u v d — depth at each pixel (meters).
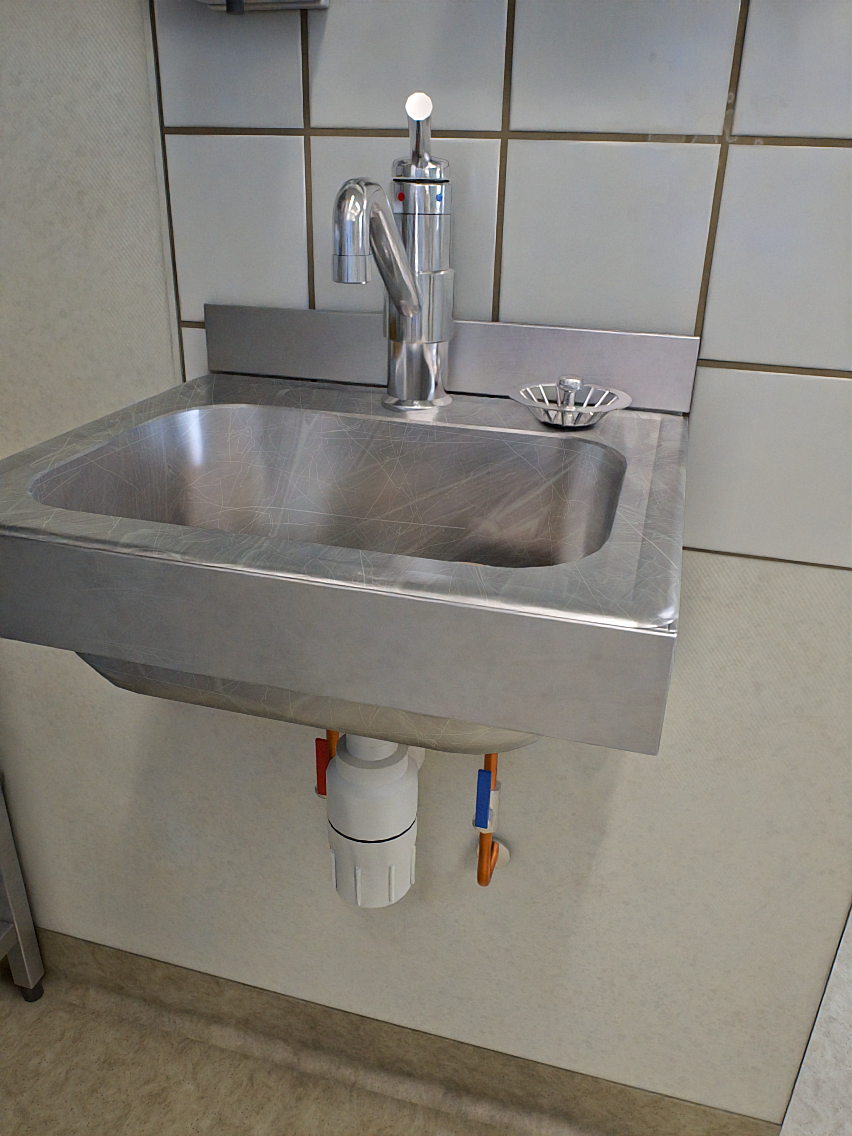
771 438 0.662
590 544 0.605
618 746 0.383
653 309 0.648
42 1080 1.076
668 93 0.590
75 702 0.979
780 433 0.658
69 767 1.024
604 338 0.658
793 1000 0.872
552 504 0.624
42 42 0.693
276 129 0.671
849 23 0.547
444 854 0.920
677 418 0.649
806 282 0.613
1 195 0.756
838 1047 1.142
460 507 0.645
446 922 0.959
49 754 1.025
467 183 0.648
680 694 0.771
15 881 1.099
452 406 0.671
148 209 0.725
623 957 0.910
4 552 0.435
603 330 0.657
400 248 0.551
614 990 0.932
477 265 0.669
